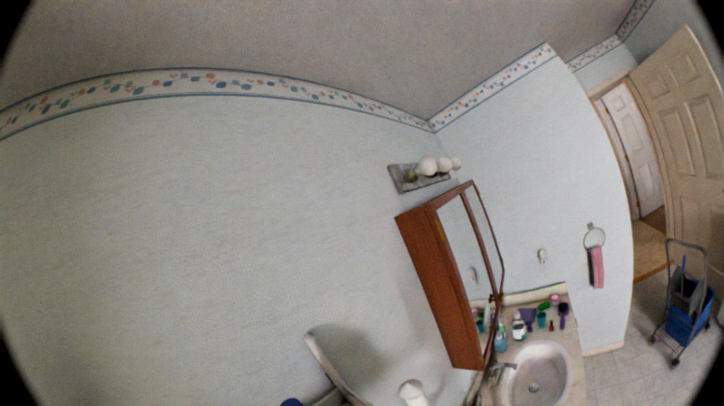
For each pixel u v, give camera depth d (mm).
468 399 392
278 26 301
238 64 348
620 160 868
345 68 553
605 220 450
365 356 300
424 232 469
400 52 547
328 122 516
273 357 203
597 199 491
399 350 355
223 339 170
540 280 789
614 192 394
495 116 892
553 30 389
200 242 209
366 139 607
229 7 188
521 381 399
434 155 1013
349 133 560
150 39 120
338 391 227
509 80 756
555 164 679
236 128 316
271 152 358
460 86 904
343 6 310
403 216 509
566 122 571
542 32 426
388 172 612
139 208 147
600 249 448
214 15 184
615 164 370
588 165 516
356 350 296
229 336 178
